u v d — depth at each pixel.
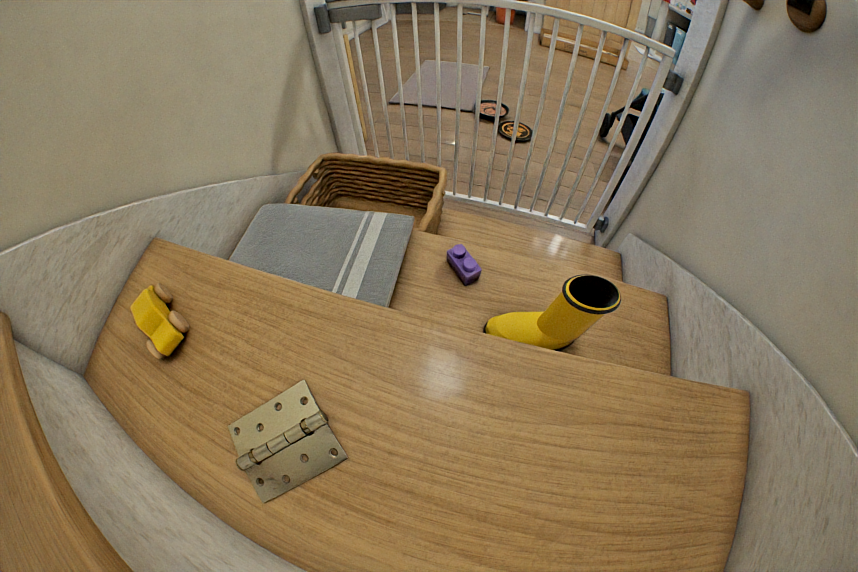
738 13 0.170
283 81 0.615
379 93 1.692
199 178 0.489
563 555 0.177
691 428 0.214
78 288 0.267
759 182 0.248
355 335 0.298
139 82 0.279
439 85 0.728
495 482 0.221
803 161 0.143
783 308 0.193
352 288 0.484
